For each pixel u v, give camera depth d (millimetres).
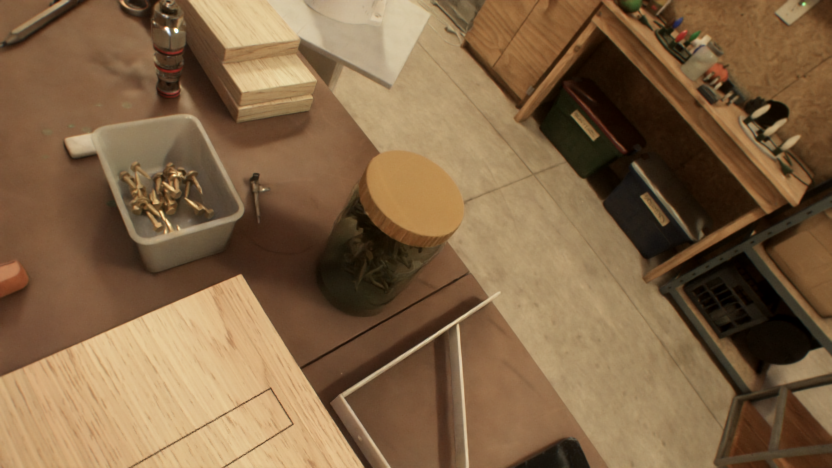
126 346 280
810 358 2677
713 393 2050
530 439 397
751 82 1915
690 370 2050
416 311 410
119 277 316
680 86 1717
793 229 1784
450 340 400
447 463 355
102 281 309
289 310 360
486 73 2535
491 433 384
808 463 1686
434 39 2485
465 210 1876
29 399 243
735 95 1827
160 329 294
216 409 286
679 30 2035
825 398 2517
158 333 292
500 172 2108
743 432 1911
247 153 415
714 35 1944
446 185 312
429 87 2211
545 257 1954
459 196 312
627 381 1820
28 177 319
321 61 823
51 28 389
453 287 441
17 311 277
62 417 247
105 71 392
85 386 259
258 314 328
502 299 1728
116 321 301
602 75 2402
